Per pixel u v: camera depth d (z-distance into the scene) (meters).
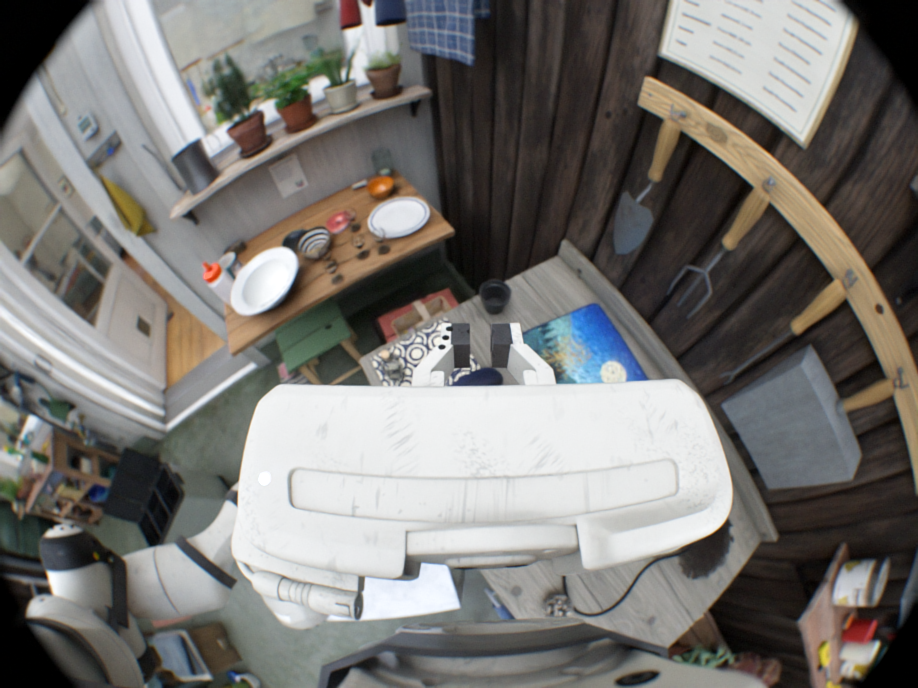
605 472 0.099
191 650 0.550
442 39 0.481
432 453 0.104
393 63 0.702
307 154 0.849
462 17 0.387
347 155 0.944
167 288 0.825
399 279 1.665
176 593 0.186
